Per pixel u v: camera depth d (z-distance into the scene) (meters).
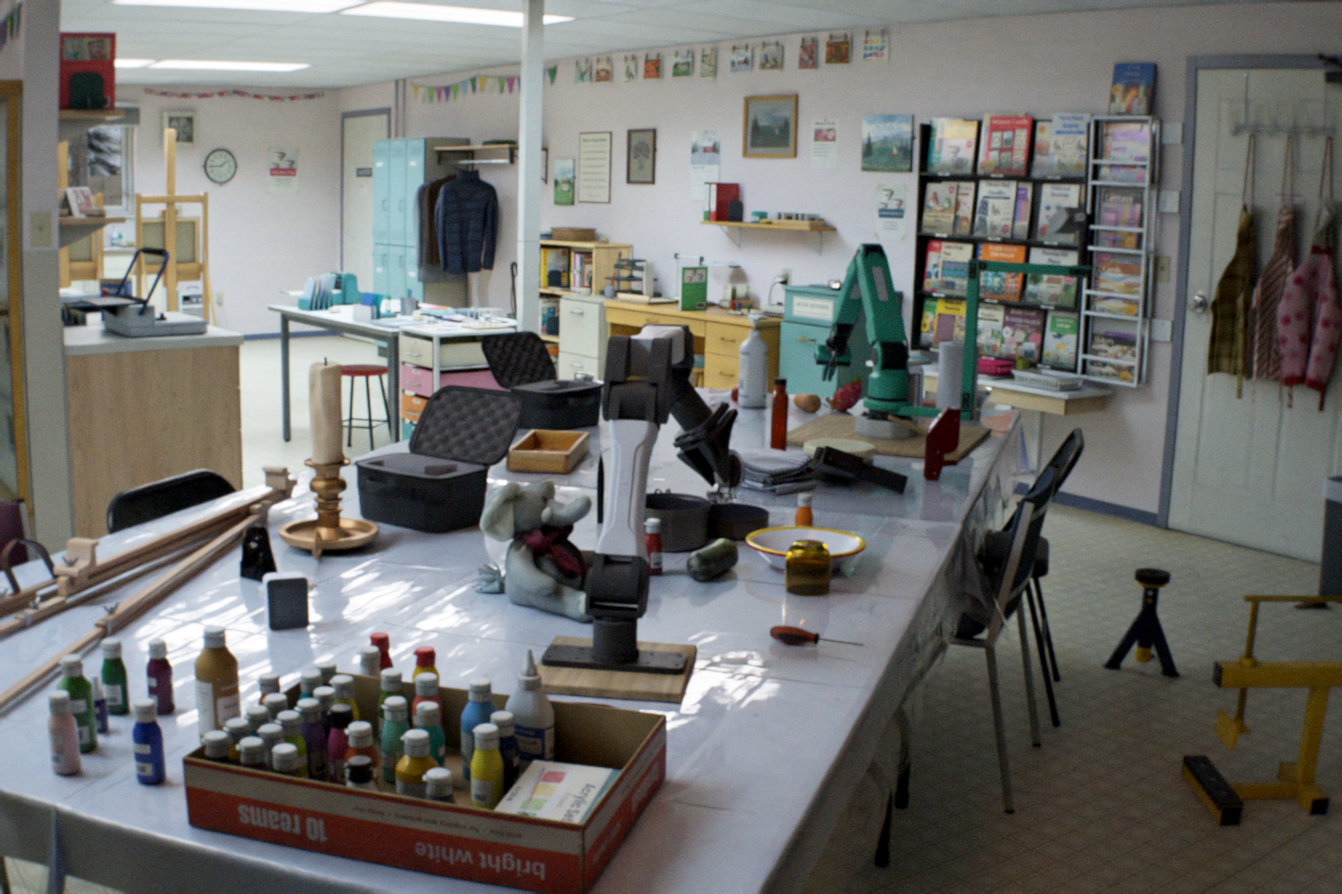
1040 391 6.210
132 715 1.744
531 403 3.920
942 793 3.345
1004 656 4.380
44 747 1.618
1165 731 3.735
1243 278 5.618
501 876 1.349
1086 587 5.181
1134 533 6.049
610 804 1.401
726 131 8.348
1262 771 3.438
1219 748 3.603
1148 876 2.889
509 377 4.029
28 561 2.571
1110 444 6.349
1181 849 3.013
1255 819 3.153
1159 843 3.048
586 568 2.334
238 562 2.498
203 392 4.753
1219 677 3.202
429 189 10.354
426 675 1.656
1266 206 5.563
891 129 7.244
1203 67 5.718
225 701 1.636
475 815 1.344
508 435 2.885
